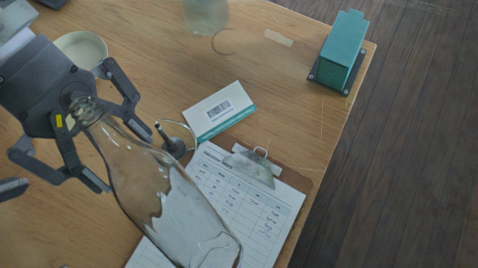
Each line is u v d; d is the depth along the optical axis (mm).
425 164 1584
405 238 1467
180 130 892
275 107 914
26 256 783
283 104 917
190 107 915
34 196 832
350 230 1481
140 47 985
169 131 891
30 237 798
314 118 901
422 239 1466
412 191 1540
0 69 424
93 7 1038
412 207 1514
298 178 840
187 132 890
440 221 1492
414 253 1445
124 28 1009
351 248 1454
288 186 832
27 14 443
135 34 1001
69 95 473
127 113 501
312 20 1015
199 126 887
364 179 1561
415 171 1573
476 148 1611
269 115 905
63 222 810
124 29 1008
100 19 1022
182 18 1021
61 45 980
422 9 1904
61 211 819
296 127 893
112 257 781
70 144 463
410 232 1476
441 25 1865
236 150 862
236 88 932
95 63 963
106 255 782
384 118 1669
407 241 1463
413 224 1488
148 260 771
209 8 1034
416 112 1679
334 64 840
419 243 1460
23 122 450
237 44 986
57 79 448
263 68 957
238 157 848
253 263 769
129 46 986
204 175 841
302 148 872
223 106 911
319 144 875
